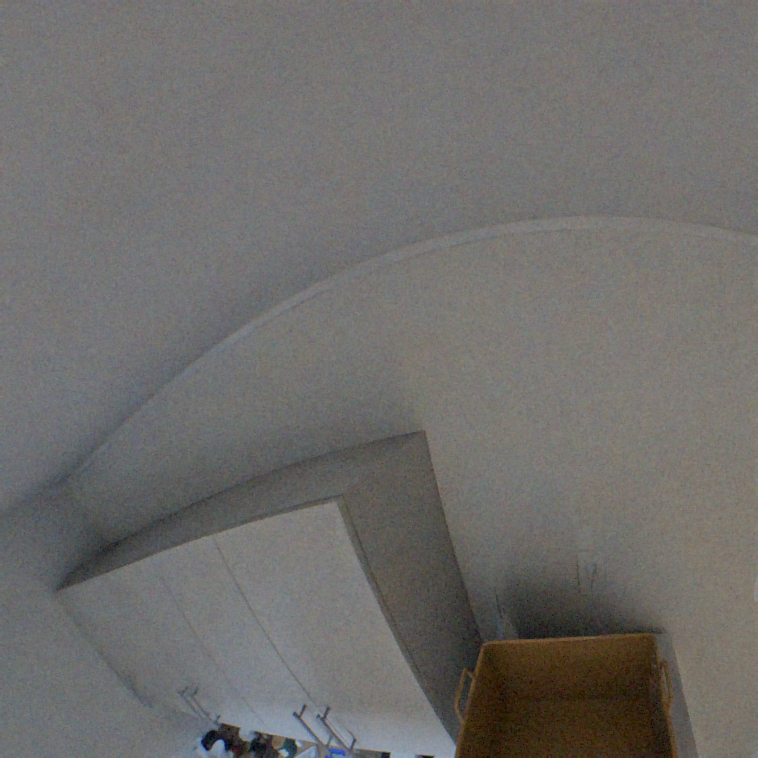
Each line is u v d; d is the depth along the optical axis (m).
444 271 0.440
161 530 0.396
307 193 0.133
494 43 0.069
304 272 0.298
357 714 0.625
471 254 0.433
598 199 0.354
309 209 0.159
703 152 0.216
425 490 0.623
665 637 0.956
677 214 0.407
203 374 0.355
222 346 0.343
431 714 0.636
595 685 0.758
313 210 0.164
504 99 0.124
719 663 1.128
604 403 0.633
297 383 0.473
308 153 0.089
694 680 1.166
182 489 0.477
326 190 0.146
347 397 0.526
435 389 0.564
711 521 0.814
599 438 0.673
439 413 0.593
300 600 0.435
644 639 0.689
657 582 0.904
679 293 0.520
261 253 0.175
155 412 0.324
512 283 0.478
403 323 0.476
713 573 0.906
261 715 0.620
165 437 0.375
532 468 0.693
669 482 0.746
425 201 0.259
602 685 0.762
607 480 0.729
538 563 0.832
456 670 0.760
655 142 0.206
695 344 0.578
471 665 0.860
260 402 0.461
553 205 0.364
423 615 0.615
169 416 0.355
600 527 0.794
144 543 0.349
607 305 0.524
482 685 0.619
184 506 0.506
